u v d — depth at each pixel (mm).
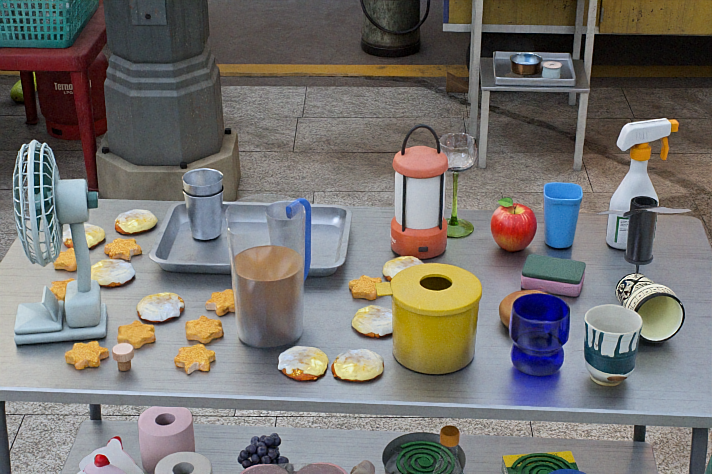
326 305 1997
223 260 2122
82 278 1895
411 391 1793
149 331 1905
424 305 1775
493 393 1788
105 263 2080
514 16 4567
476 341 1905
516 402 1769
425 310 1770
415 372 1834
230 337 1917
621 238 2138
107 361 1861
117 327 1942
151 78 3739
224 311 1972
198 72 3790
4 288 2046
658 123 2063
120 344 1841
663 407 1758
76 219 1827
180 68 3743
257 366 1849
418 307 1774
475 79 4272
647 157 2080
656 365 1848
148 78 3739
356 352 1848
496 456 2394
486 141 4151
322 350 1885
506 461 2327
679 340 1906
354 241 2181
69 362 1857
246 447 2346
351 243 2175
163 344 1901
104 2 3715
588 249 2154
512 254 2139
